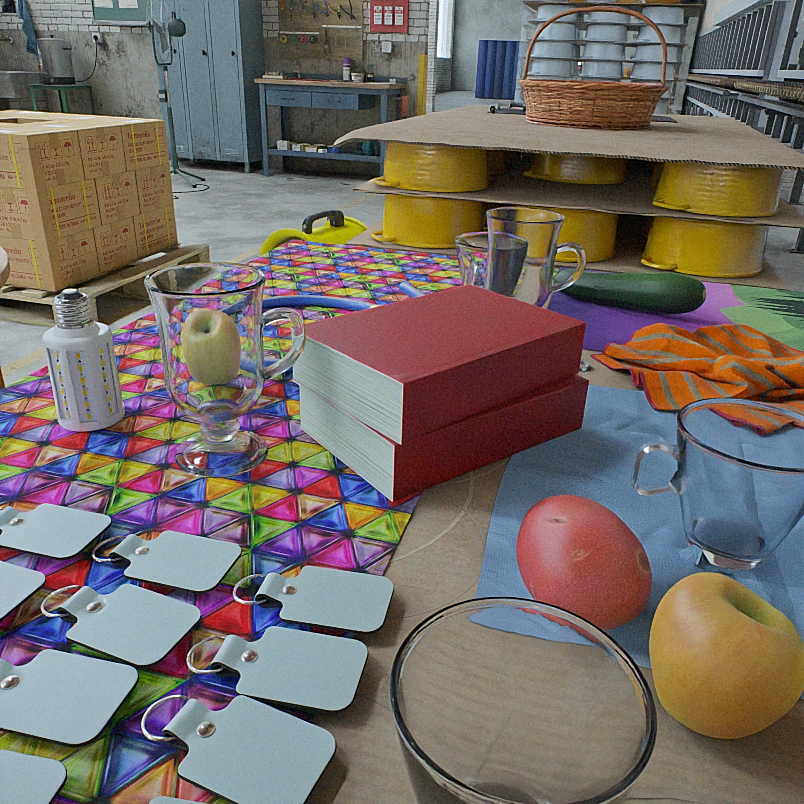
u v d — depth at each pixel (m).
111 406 0.572
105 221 3.121
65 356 0.534
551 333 0.545
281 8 6.540
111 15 7.057
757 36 7.704
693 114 13.387
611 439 0.582
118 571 0.415
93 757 0.305
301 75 6.771
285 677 0.338
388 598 0.390
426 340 0.522
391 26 6.373
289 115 6.983
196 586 0.393
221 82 6.572
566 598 0.359
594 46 3.914
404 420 0.464
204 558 0.415
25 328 2.896
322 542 0.446
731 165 1.244
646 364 0.712
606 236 1.458
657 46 3.823
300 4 6.472
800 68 5.323
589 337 0.801
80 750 0.308
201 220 4.876
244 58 6.470
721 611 0.303
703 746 0.322
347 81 6.449
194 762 0.296
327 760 0.300
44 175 2.749
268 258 1.065
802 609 0.405
